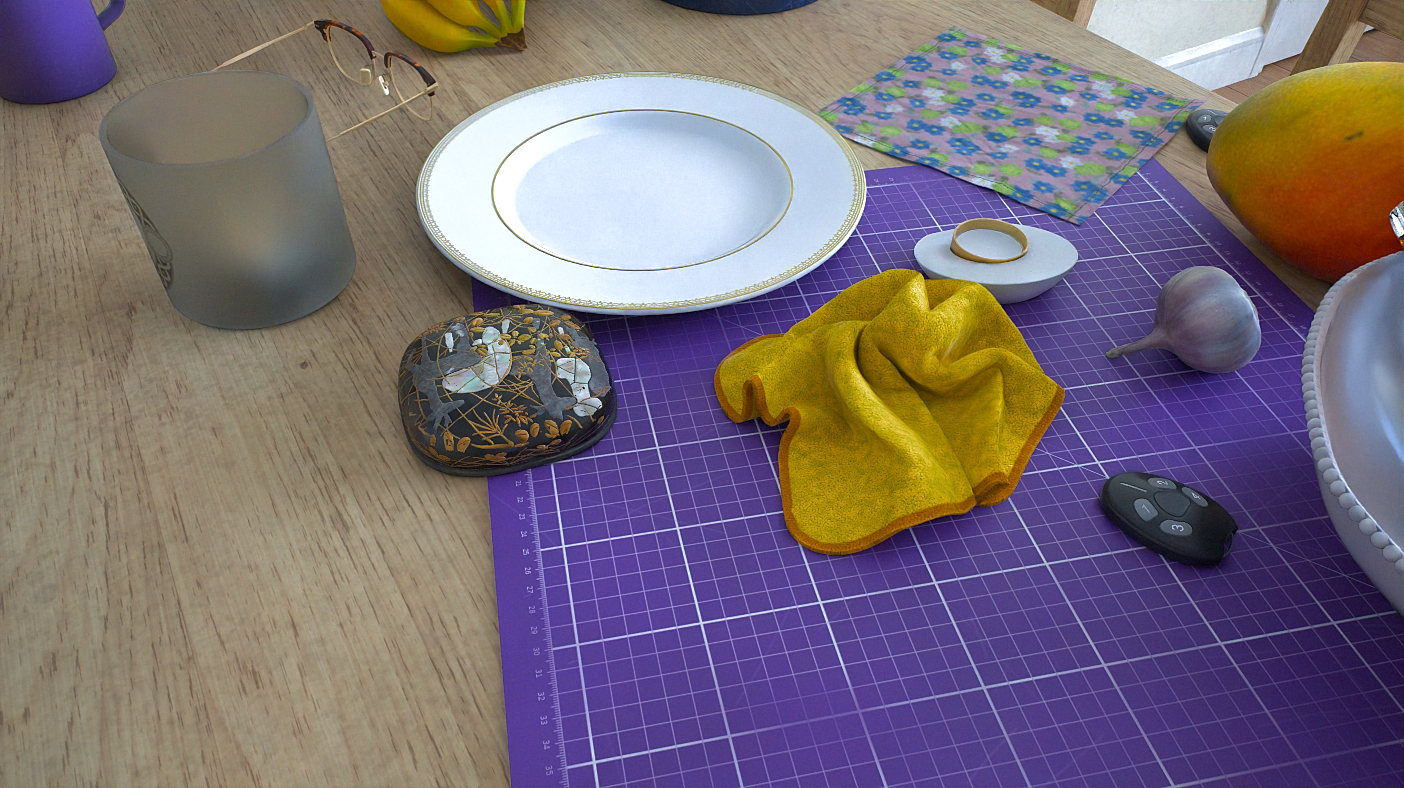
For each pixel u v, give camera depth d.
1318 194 0.534
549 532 0.446
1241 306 0.489
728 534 0.447
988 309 0.512
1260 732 0.382
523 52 0.795
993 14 0.856
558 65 0.780
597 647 0.405
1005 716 0.385
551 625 0.412
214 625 0.413
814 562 0.436
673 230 0.603
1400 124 0.512
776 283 0.542
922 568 0.434
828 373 0.498
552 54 0.793
